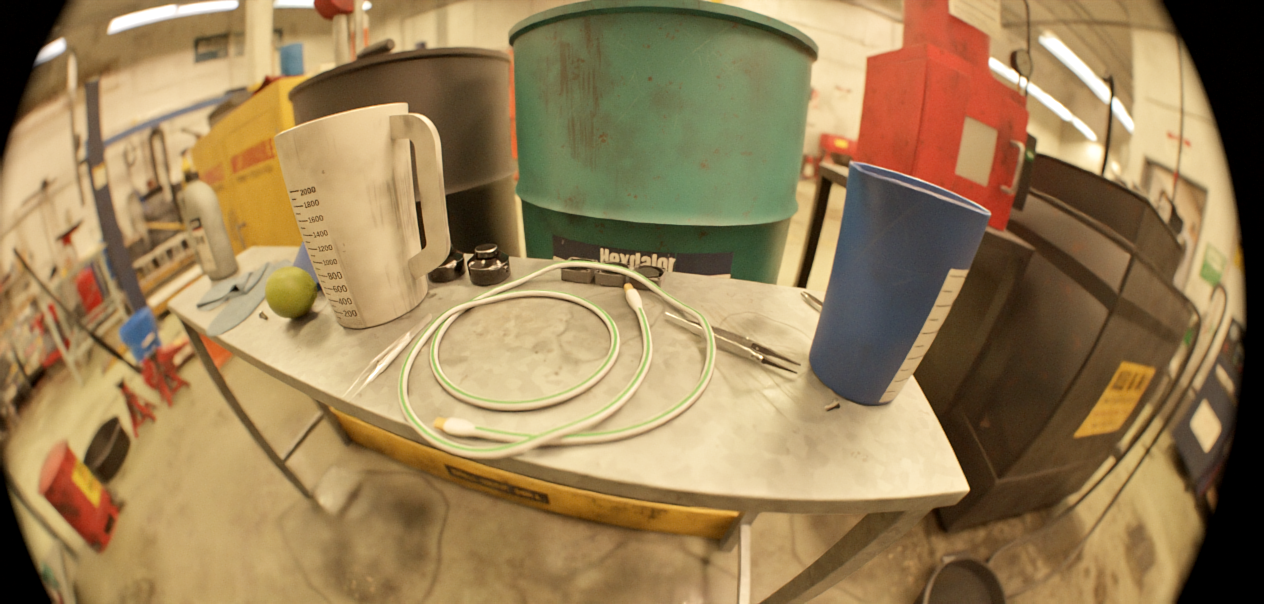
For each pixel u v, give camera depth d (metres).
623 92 0.391
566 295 0.354
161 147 2.104
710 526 0.730
